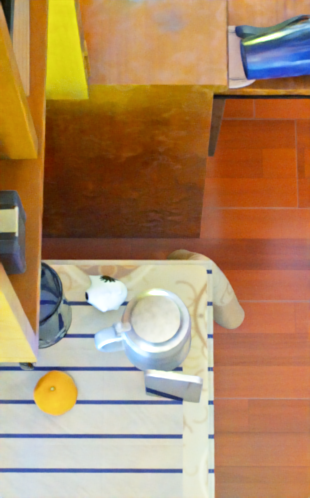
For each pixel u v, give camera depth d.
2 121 1.021
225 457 2.381
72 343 1.751
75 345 1.750
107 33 1.799
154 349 1.620
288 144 2.559
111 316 1.761
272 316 2.457
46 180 2.172
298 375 2.424
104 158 2.066
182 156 2.055
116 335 1.624
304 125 2.570
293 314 2.458
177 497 1.690
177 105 1.849
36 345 1.062
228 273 2.483
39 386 1.687
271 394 2.414
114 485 1.695
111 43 1.794
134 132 1.953
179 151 2.033
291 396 2.413
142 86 1.783
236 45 1.889
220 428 2.396
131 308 1.634
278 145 2.558
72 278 1.775
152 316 1.622
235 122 2.573
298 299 2.467
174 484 1.695
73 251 2.499
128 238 2.505
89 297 1.726
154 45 1.793
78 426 1.718
